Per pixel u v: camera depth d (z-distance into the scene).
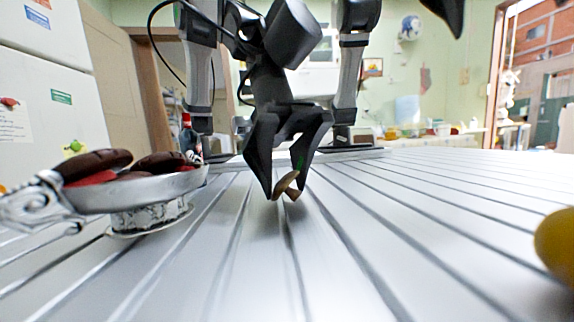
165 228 0.198
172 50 3.140
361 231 0.165
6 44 0.588
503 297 0.095
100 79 1.478
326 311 0.094
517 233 0.146
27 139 0.606
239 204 0.253
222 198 0.284
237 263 0.135
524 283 0.102
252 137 0.209
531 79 4.784
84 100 0.808
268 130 0.184
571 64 4.144
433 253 0.131
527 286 0.100
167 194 0.182
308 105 0.210
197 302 0.105
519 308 0.089
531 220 0.163
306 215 0.205
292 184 0.335
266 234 0.171
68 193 0.148
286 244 0.172
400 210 0.201
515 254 0.124
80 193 0.148
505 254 0.128
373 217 0.205
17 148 0.580
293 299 0.115
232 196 0.290
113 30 1.659
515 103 5.159
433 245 0.139
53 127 0.682
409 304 0.095
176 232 0.187
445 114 2.502
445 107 2.487
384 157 0.566
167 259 0.151
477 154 0.501
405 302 0.096
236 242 0.182
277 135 0.237
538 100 4.695
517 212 0.179
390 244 0.144
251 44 0.245
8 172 0.556
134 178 0.189
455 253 0.129
